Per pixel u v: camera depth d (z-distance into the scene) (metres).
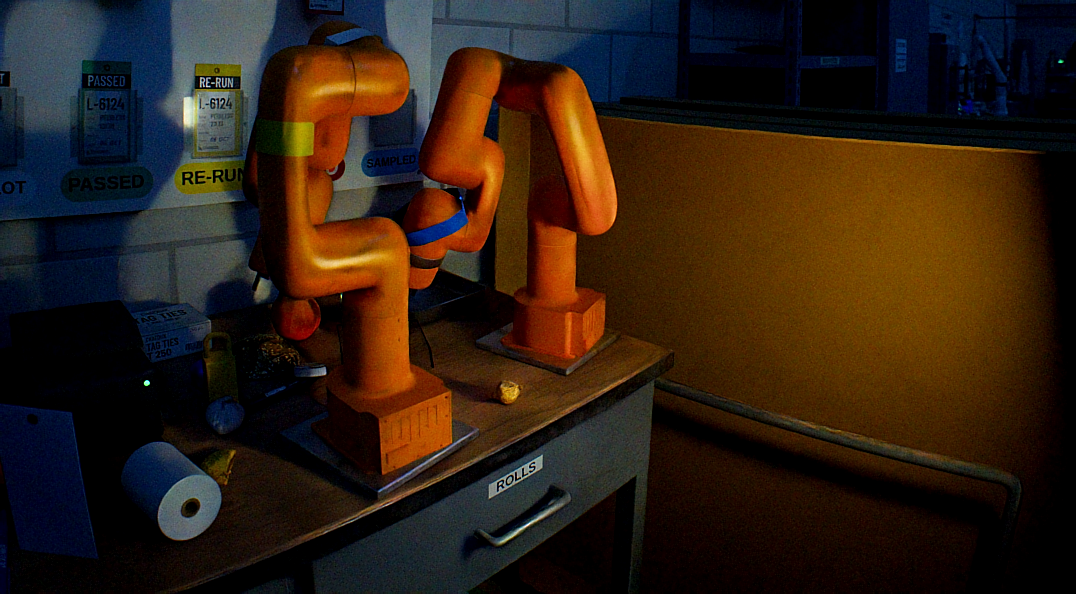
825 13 2.983
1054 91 13.630
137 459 0.519
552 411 0.838
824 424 1.096
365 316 0.704
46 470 0.432
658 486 1.298
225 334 0.764
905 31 3.036
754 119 1.324
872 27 2.781
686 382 1.286
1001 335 0.929
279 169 0.642
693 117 1.389
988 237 0.966
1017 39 13.634
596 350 1.026
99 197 0.913
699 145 1.322
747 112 1.744
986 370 0.935
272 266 0.641
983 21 8.941
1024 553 0.834
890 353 1.041
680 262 1.325
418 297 1.230
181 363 0.844
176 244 1.022
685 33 2.266
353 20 1.310
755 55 2.102
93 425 0.564
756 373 1.194
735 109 1.767
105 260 0.923
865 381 1.061
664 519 1.279
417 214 0.906
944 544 0.920
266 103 0.657
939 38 3.697
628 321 1.390
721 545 1.187
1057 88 13.717
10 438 0.426
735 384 1.218
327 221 1.263
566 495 0.794
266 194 0.646
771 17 2.883
